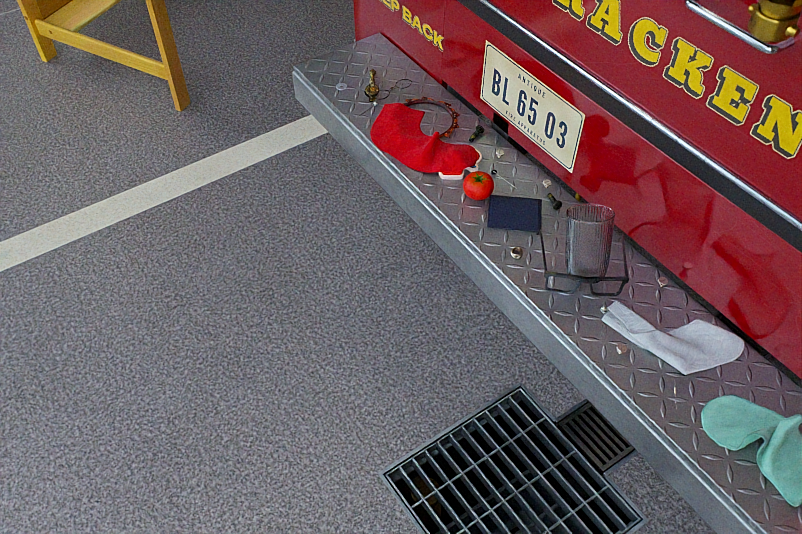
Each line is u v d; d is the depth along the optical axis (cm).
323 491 166.8
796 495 111.9
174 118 247.1
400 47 182.7
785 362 124.6
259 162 234.0
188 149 237.6
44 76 260.5
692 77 114.9
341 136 171.5
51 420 177.6
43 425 176.8
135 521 162.5
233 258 209.3
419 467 170.5
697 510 119.2
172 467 170.3
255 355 189.1
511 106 155.8
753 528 110.4
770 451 114.5
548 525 196.3
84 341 191.7
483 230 145.3
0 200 222.9
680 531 161.7
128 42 273.6
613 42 125.0
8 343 191.2
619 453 173.0
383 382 184.3
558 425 178.3
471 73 162.6
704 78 113.2
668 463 120.0
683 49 114.1
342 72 176.9
